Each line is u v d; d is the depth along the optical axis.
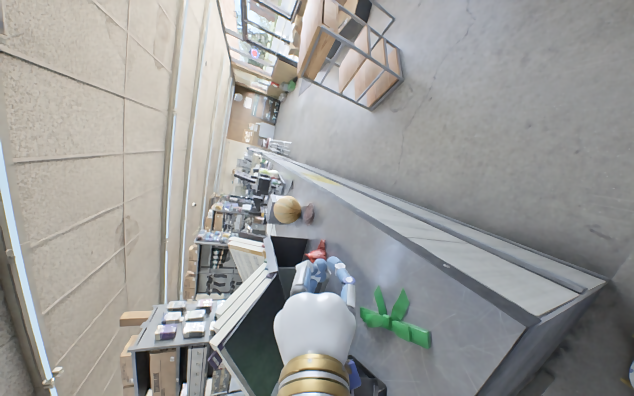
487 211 0.987
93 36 1.279
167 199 3.209
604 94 0.663
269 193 2.004
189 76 3.296
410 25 1.739
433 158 1.342
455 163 1.188
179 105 3.121
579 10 0.743
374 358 0.358
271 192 1.886
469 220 1.065
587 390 0.600
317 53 1.548
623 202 0.599
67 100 1.192
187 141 3.917
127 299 2.393
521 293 0.260
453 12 1.325
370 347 0.373
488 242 0.653
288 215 0.850
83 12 1.166
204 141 5.431
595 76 0.688
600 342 0.596
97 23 1.288
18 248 0.956
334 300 0.176
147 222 2.696
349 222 0.520
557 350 0.681
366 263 0.429
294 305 0.172
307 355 0.140
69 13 1.080
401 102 1.723
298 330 0.155
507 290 0.258
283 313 0.176
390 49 1.981
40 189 1.113
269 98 10.421
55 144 1.165
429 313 0.276
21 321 1.051
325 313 0.166
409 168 1.536
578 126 0.718
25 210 1.042
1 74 0.797
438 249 0.374
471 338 0.221
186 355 2.342
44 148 1.099
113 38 1.464
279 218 0.867
